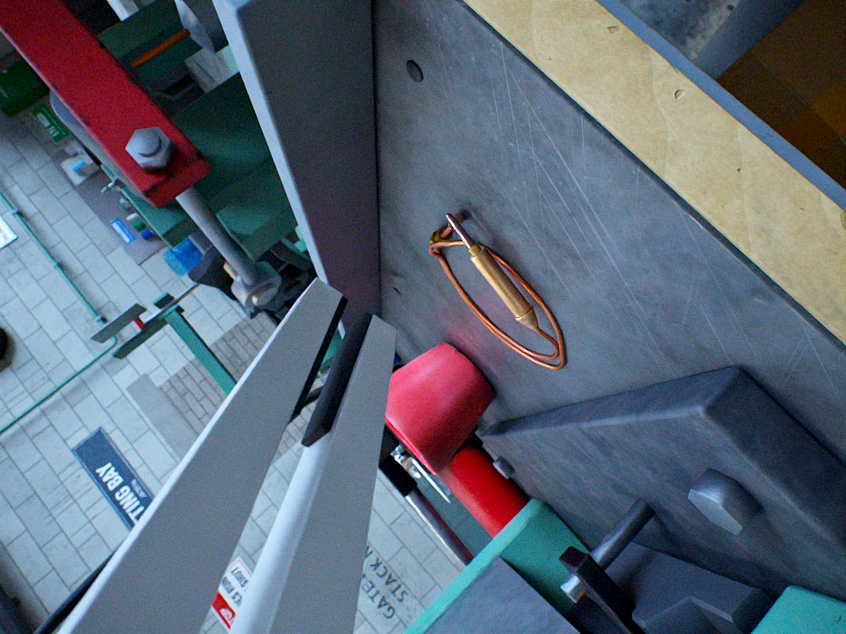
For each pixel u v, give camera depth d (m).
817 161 0.648
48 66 0.460
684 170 0.167
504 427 0.528
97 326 4.834
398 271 0.497
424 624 0.531
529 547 0.548
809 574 0.206
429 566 4.419
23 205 5.119
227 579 4.319
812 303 0.157
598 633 0.349
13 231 5.043
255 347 4.849
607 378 0.293
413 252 0.419
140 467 4.525
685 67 0.215
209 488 0.078
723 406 0.188
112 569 0.066
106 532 4.376
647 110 0.173
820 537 0.182
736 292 0.170
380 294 0.642
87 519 4.396
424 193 0.319
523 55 0.177
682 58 0.216
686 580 0.265
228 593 4.292
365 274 0.526
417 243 0.395
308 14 0.199
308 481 0.093
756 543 0.225
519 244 0.267
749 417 0.187
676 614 0.256
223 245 0.614
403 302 0.572
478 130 0.225
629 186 0.176
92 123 0.447
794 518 0.186
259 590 0.083
